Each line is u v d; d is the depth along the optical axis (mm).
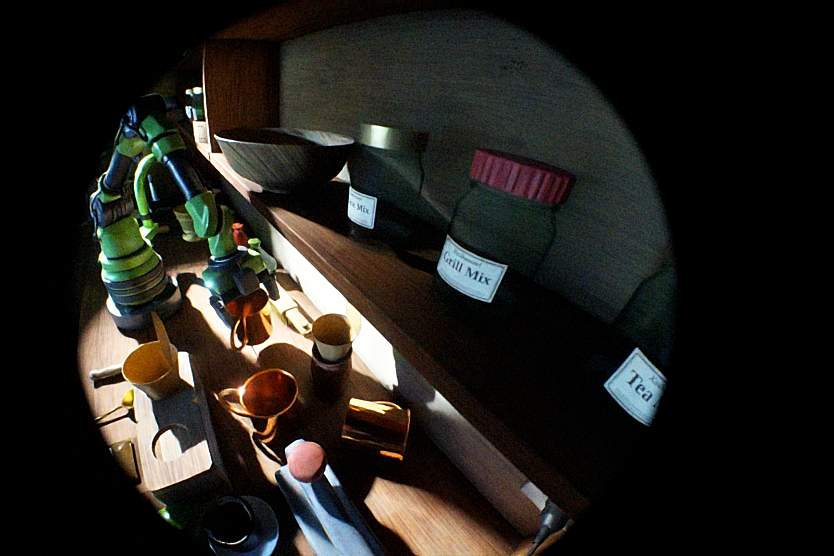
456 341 171
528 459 119
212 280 406
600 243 198
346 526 275
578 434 125
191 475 286
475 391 141
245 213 1057
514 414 132
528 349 173
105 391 435
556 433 125
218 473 315
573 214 208
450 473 427
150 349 368
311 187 364
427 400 447
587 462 112
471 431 382
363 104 363
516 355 167
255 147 277
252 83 508
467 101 248
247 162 296
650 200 159
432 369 158
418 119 301
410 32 267
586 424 130
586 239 206
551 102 192
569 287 228
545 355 170
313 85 442
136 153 374
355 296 206
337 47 365
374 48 314
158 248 862
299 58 451
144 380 361
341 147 319
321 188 398
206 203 373
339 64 374
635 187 165
